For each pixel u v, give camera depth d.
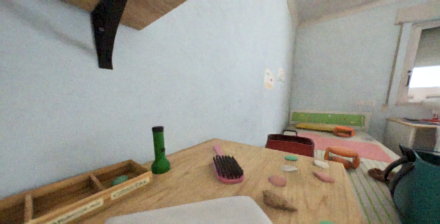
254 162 0.385
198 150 0.479
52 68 0.239
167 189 0.270
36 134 0.232
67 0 0.238
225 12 0.623
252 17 0.849
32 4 0.217
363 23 1.655
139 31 0.345
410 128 1.221
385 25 1.560
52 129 0.246
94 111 0.289
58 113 0.250
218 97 0.641
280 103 1.691
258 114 1.096
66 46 0.250
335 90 1.890
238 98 0.800
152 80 0.383
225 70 0.666
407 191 0.434
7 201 0.202
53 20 0.235
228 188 0.272
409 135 1.223
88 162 0.289
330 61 1.879
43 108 0.235
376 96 1.674
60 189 0.244
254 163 0.379
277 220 0.199
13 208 0.206
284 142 0.619
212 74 0.590
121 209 0.221
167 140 0.440
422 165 0.398
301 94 2.131
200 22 0.507
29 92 0.223
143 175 0.266
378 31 1.596
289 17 1.650
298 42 2.063
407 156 0.440
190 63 0.487
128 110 0.341
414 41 1.497
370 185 0.642
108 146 0.315
